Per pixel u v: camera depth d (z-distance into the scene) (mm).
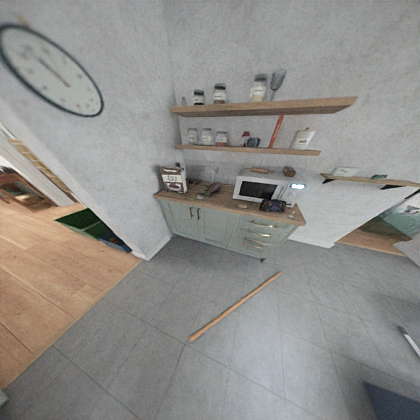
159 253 1370
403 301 1014
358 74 633
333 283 1129
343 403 603
